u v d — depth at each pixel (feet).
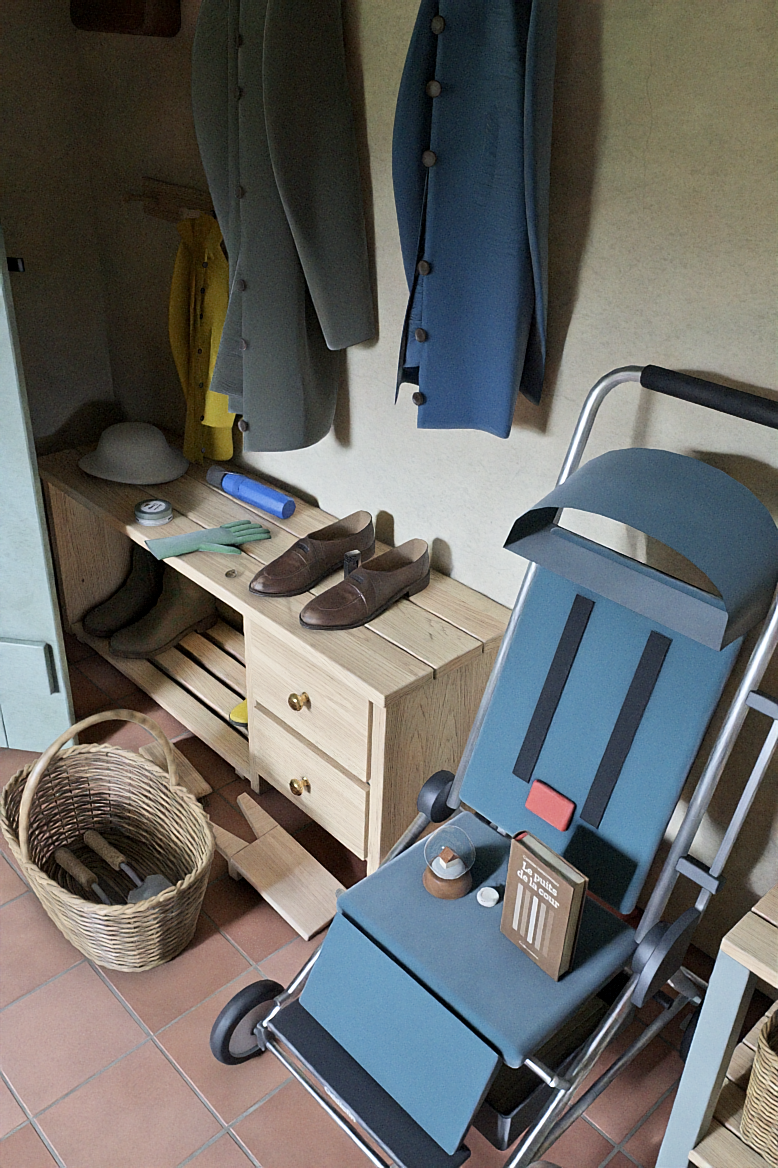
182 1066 5.024
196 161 6.847
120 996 5.365
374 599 5.795
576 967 4.339
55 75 7.428
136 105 7.148
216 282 6.772
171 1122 4.774
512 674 4.729
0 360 5.568
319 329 6.176
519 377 5.015
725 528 3.951
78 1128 4.731
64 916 5.328
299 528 6.789
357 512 6.449
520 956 4.378
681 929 4.115
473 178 4.623
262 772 6.542
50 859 6.148
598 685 4.423
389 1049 4.304
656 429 4.864
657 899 4.327
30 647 6.451
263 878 5.923
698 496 4.063
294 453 7.111
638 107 4.399
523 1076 4.535
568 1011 4.171
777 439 4.426
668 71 4.250
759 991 5.544
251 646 6.110
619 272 4.733
